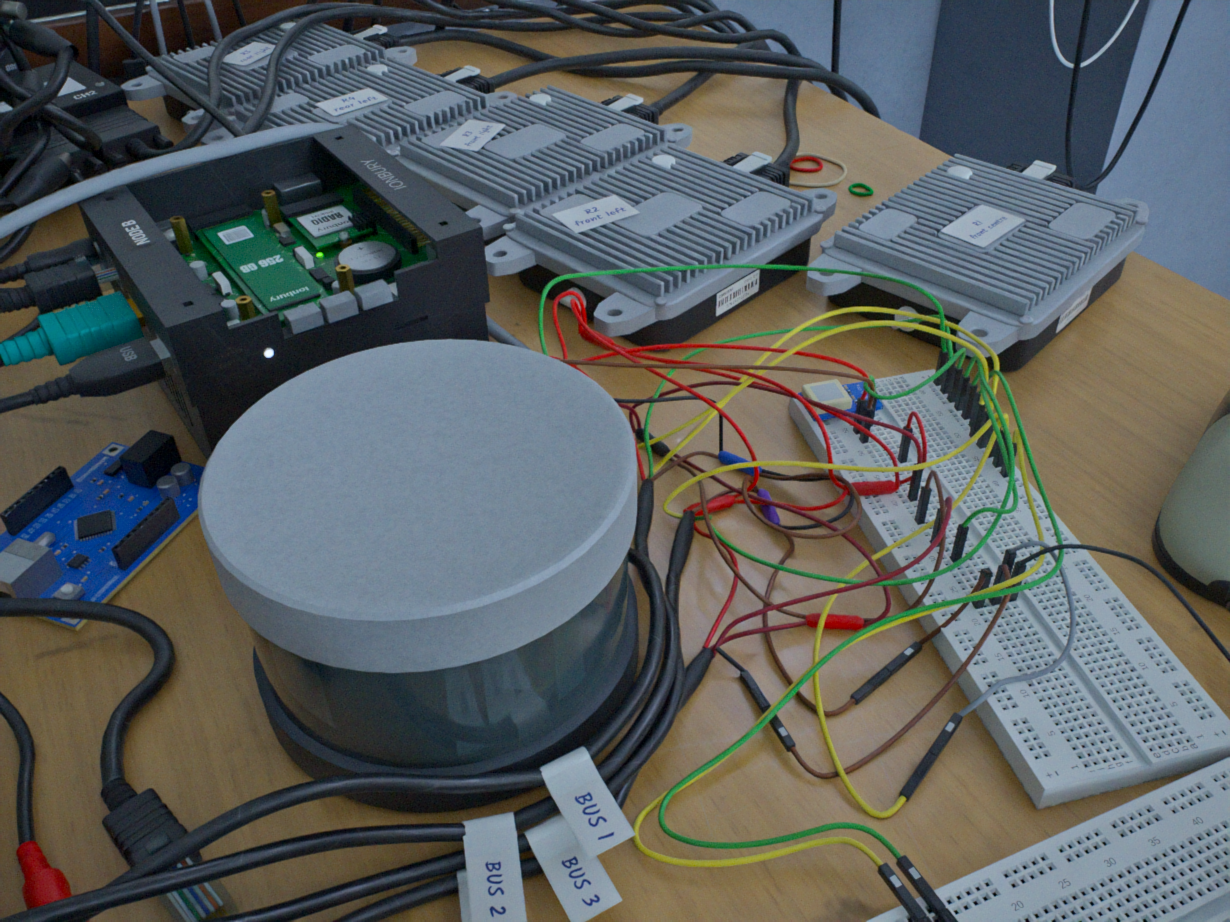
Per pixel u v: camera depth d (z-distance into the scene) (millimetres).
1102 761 270
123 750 284
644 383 409
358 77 573
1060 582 316
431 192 389
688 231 437
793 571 313
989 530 310
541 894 255
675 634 296
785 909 251
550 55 653
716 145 569
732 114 599
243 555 240
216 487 258
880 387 390
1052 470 366
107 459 376
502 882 249
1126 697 285
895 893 243
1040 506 341
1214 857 250
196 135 523
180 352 330
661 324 415
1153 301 445
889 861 260
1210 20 1256
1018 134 1396
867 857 261
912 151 558
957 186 462
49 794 279
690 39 650
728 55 616
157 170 399
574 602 246
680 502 358
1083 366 412
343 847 241
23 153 523
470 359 297
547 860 255
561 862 255
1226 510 320
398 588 232
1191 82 1301
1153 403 393
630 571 334
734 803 272
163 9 698
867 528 342
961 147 1488
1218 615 316
